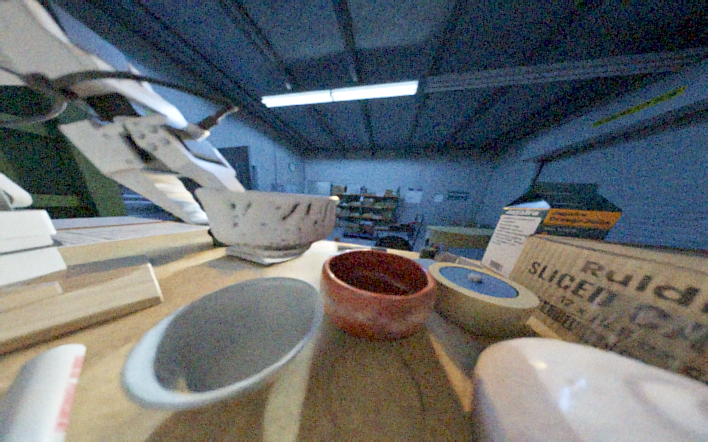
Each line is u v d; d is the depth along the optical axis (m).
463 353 0.123
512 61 1.676
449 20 1.342
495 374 0.074
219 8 1.379
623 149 1.808
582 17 1.164
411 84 1.862
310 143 4.431
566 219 0.213
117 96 0.092
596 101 2.157
